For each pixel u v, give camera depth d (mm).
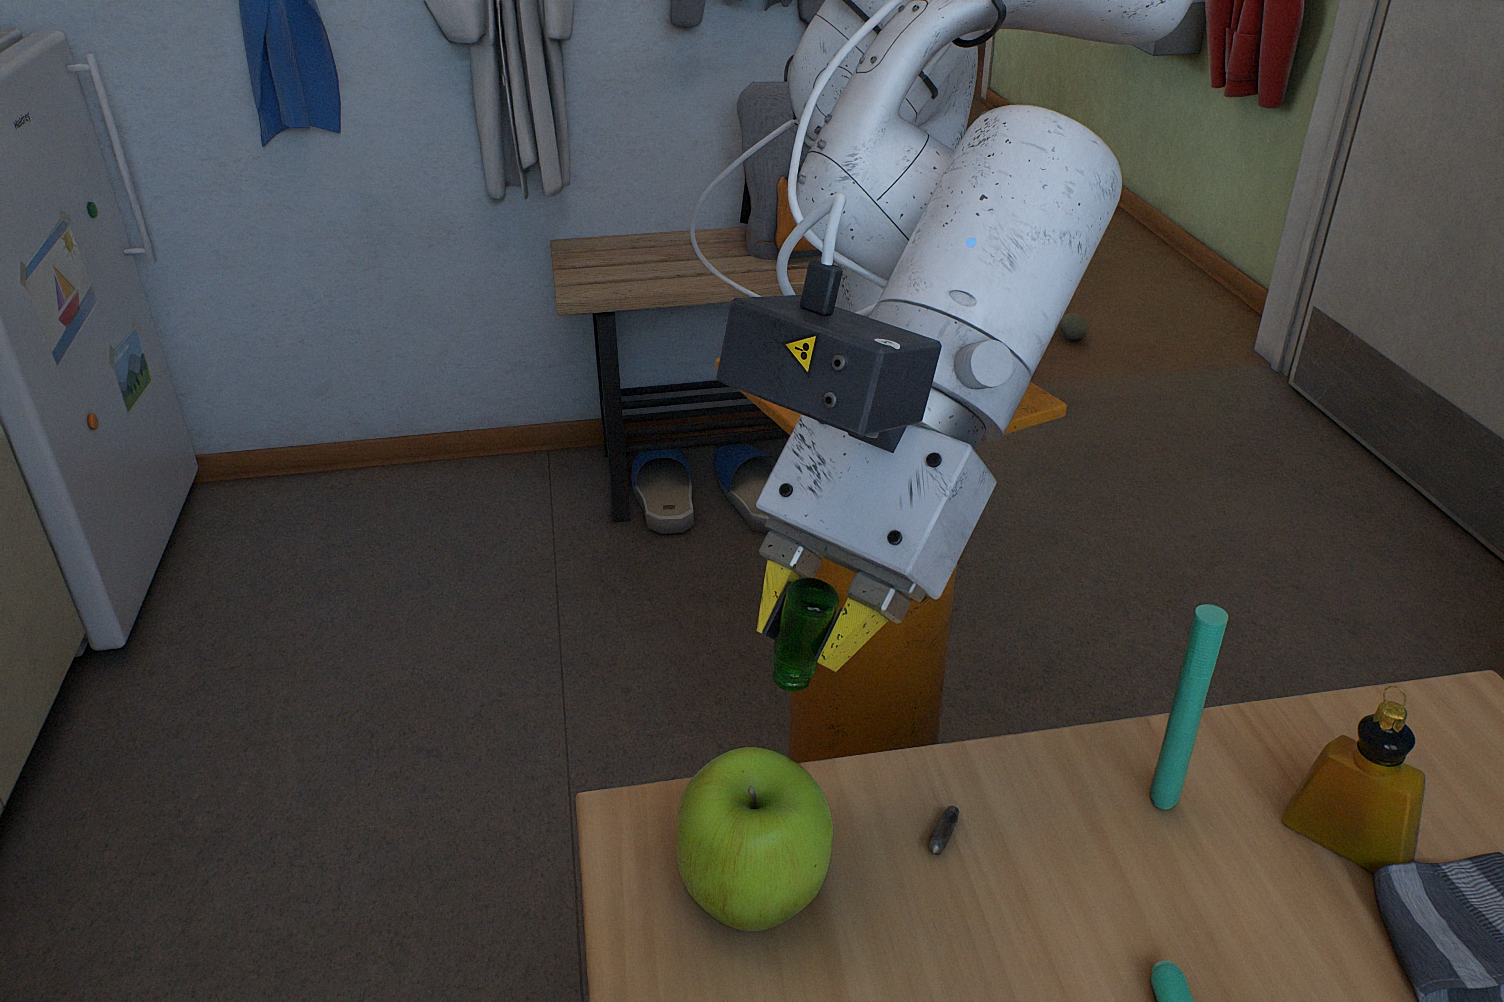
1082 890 577
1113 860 592
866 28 574
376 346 2256
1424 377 2196
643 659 1864
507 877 1510
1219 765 646
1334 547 2105
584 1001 1362
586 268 2043
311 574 2060
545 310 2277
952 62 752
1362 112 2289
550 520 2196
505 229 2178
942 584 503
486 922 1453
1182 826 610
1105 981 535
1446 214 2101
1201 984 533
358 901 1481
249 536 2159
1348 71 2336
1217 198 3131
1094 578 2033
